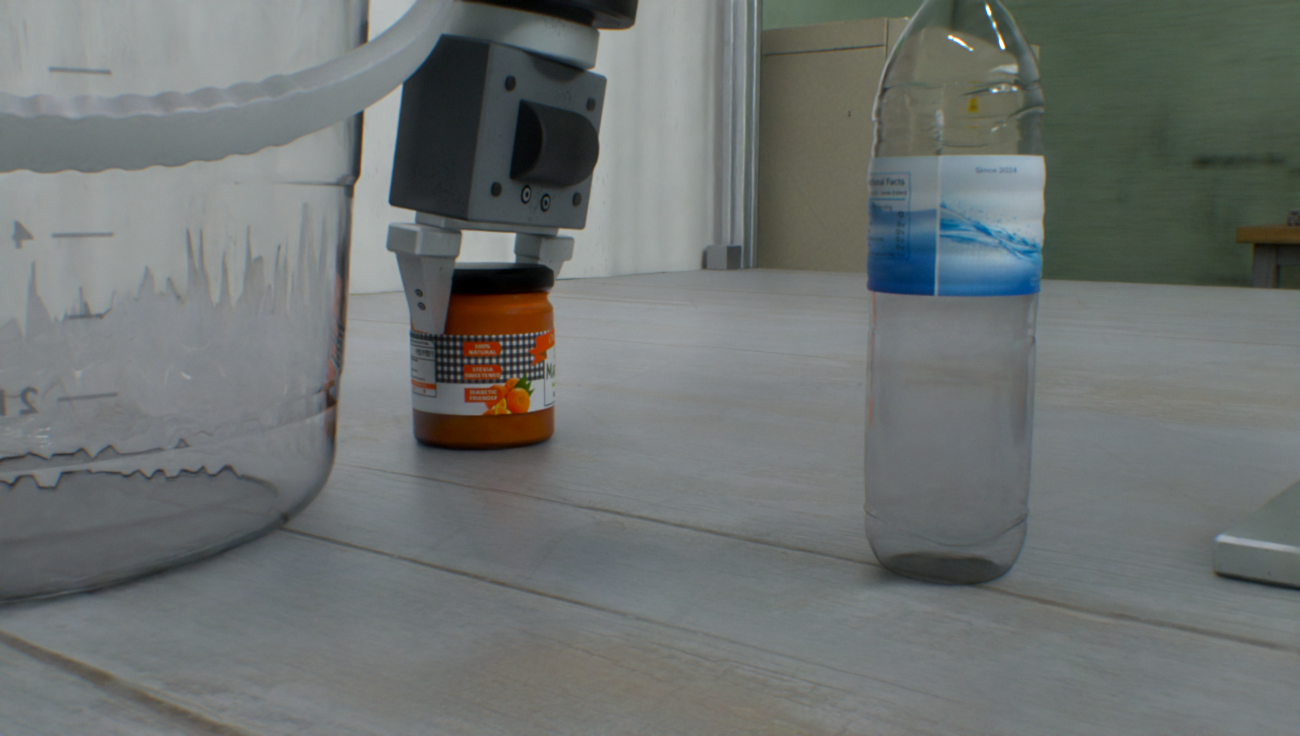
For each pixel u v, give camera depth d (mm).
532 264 602
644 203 1853
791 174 2264
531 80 554
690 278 1754
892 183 368
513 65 539
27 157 301
